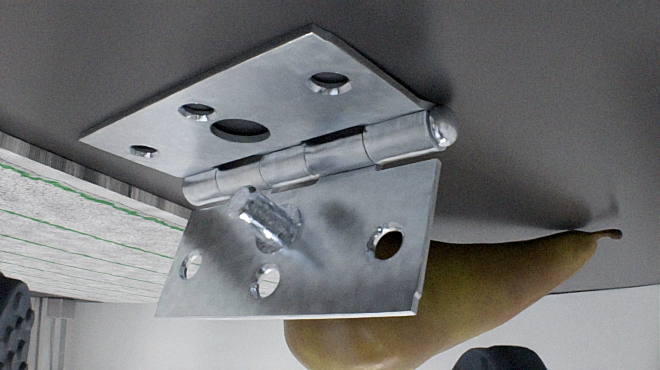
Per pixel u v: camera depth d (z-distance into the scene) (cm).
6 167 14.4
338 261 11.0
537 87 10.4
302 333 19.4
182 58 9.6
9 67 9.8
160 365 66.2
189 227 15.2
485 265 21.2
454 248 21.8
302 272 11.5
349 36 8.9
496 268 21.2
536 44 8.9
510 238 24.5
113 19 8.4
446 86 10.5
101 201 17.8
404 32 8.7
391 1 7.9
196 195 15.2
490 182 16.4
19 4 7.8
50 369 70.2
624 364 45.9
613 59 9.1
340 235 11.4
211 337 66.2
